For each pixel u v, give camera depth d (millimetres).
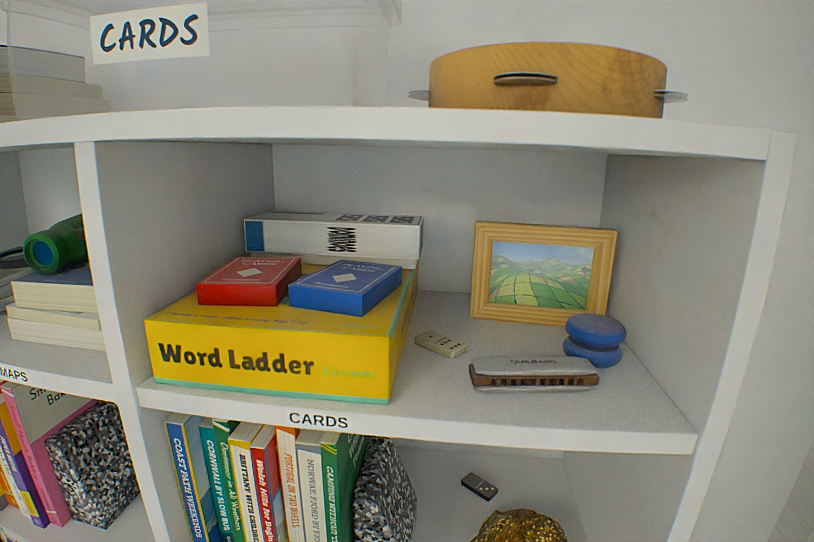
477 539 456
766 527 658
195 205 387
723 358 260
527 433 290
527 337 433
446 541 478
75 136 262
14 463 402
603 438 286
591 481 489
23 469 410
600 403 318
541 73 253
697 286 298
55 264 376
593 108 269
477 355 391
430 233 552
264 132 250
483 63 282
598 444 288
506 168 522
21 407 398
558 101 269
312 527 377
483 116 236
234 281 345
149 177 321
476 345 412
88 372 330
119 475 485
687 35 481
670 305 338
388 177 539
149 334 311
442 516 515
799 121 490
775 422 603
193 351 312
